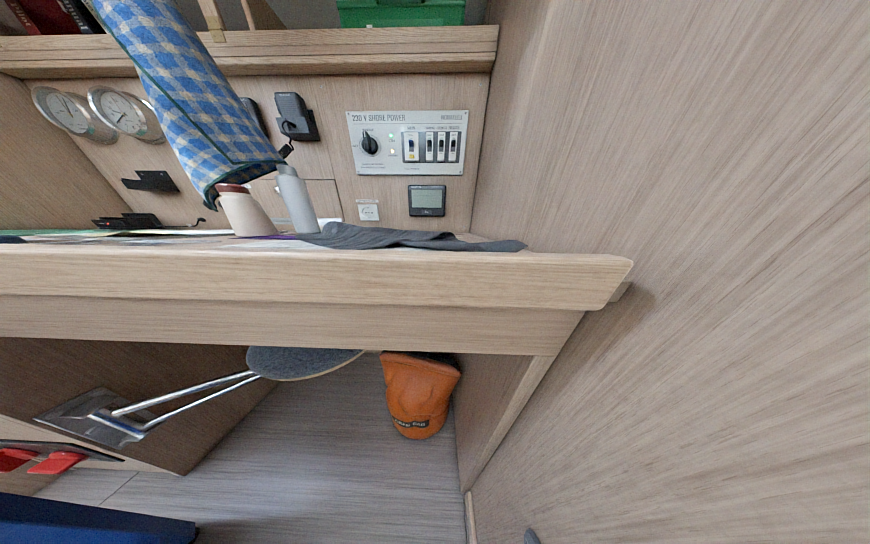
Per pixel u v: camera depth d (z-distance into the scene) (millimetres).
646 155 83
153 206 523
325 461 477
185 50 200
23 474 403
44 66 354
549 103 160
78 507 243
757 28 55
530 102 194
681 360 69
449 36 314
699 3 67
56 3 369
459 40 316
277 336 135
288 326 128
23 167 391
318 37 320
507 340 127
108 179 488
